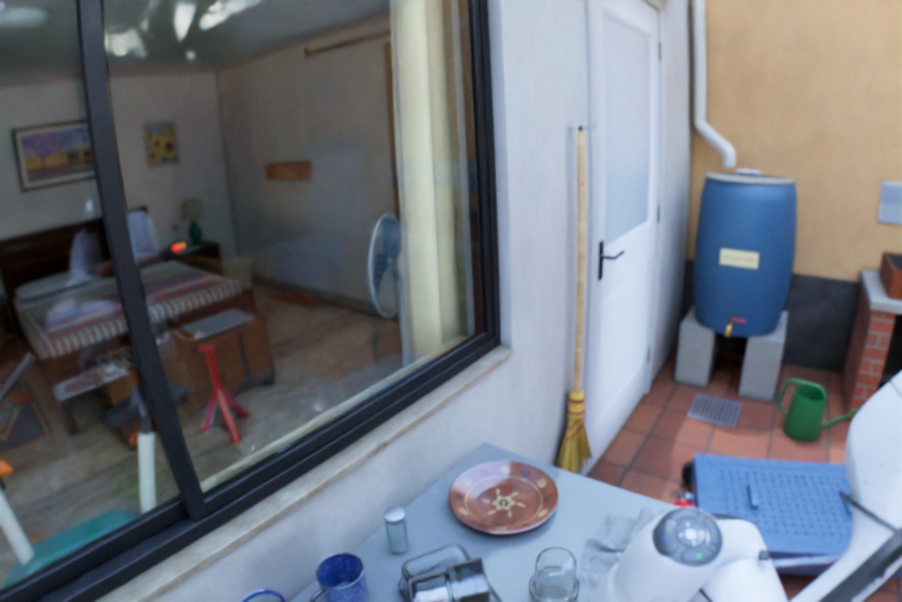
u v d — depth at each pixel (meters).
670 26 2.388
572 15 1.446
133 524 0.666
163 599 0.638
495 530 0.911
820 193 2.579
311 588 0.813
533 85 1.304
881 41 2.129
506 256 1.330
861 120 2.323
